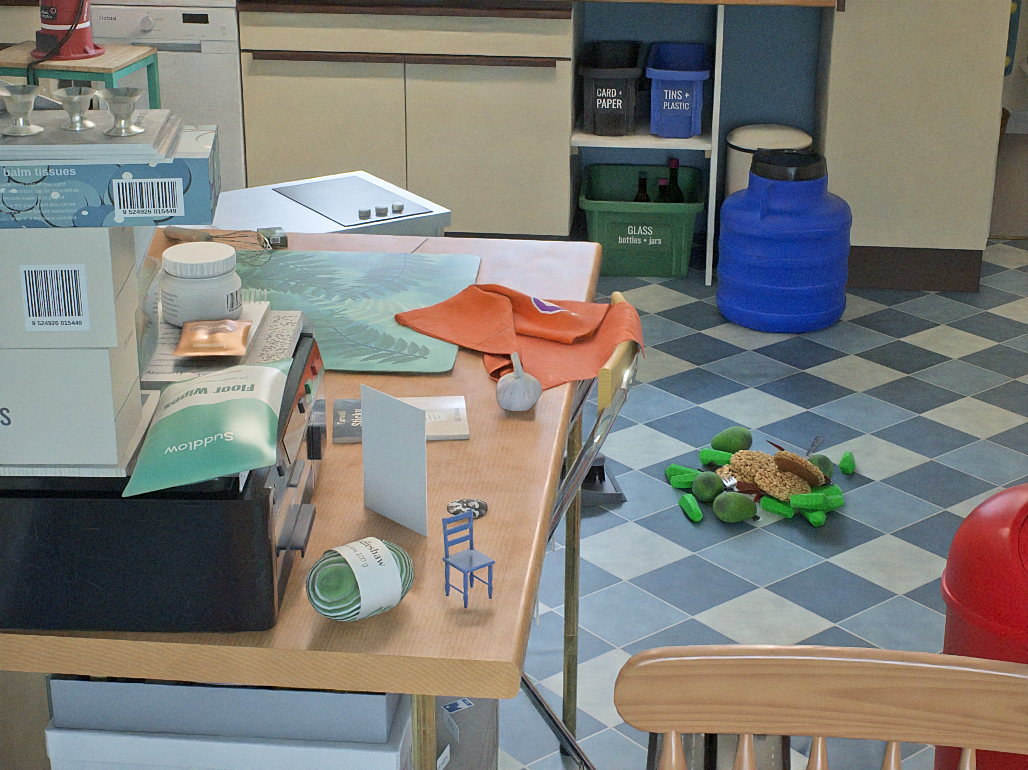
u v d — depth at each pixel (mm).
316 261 2760
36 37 5139
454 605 1758
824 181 5101
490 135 5437
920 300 5451
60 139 1515
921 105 5276
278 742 1931
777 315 5118
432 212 4048
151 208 1544
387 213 4027
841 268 5148
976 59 5212
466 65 5366
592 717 3260
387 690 1682
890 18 5193
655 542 3919
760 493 4085
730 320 5230
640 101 5710
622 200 5971
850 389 4767
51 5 5085
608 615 3614
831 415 4599
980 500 4129
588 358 2405
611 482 4201
